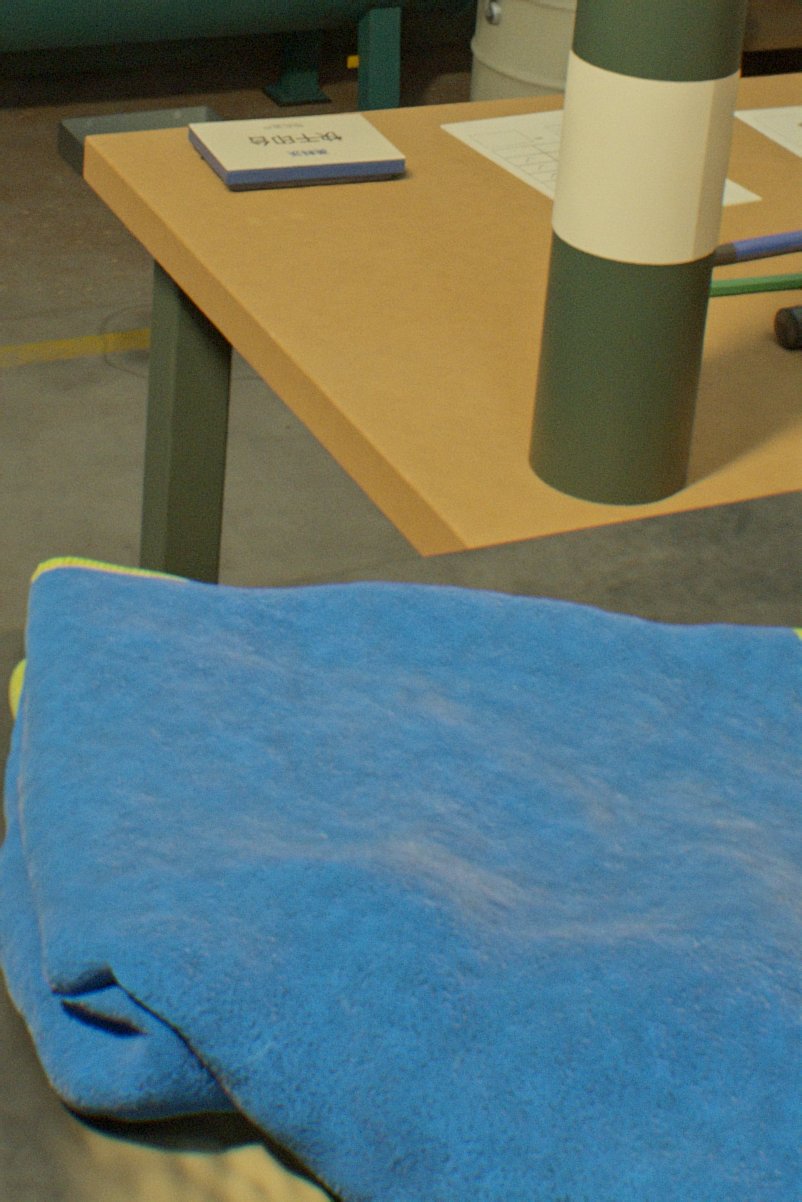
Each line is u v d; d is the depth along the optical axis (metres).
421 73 3.812
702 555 0.580
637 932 0.403
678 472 0.881
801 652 0.529
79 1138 0.384
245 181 1.143
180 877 0.408
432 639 0.515
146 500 1.250
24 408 2.582
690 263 0.847
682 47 0.816
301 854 0.414
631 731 0.498
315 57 3.612
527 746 0.483
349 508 2.420
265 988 0.383
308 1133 0.371
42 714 0.468
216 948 0.388
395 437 0.911
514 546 0.578
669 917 0.413
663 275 0.844
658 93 0.821
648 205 0.834
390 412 0.932
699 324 0.864
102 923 0.391
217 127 1.193
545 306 0.879
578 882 0.431
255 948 0.390
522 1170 0.358
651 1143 0.363
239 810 0.439
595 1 0.826
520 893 0.423
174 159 1.185
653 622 0.549
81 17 3.118
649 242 0.839
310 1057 0.377
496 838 0.445
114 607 0.508
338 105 3.631
